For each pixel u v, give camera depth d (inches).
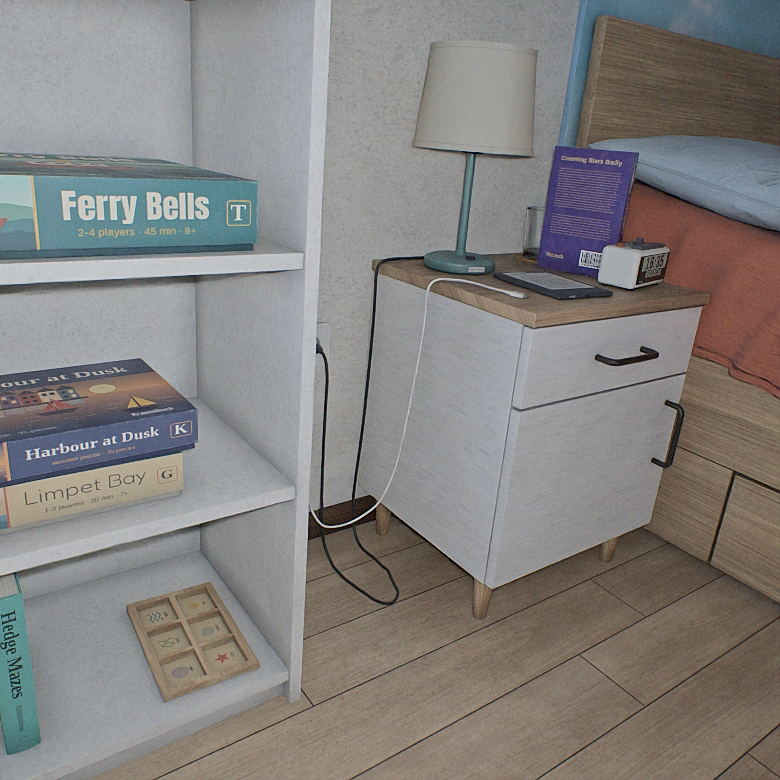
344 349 49.65
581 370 40.51
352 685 39.68
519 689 40.38
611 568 52.79
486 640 44.12
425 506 46.95
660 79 56.64
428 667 41.48
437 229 50.97
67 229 24.43
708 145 48.81
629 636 45.55
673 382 47.04
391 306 46.88
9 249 23.56
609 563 53.41
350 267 47.64
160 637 38.66
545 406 39.69
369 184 46.34
